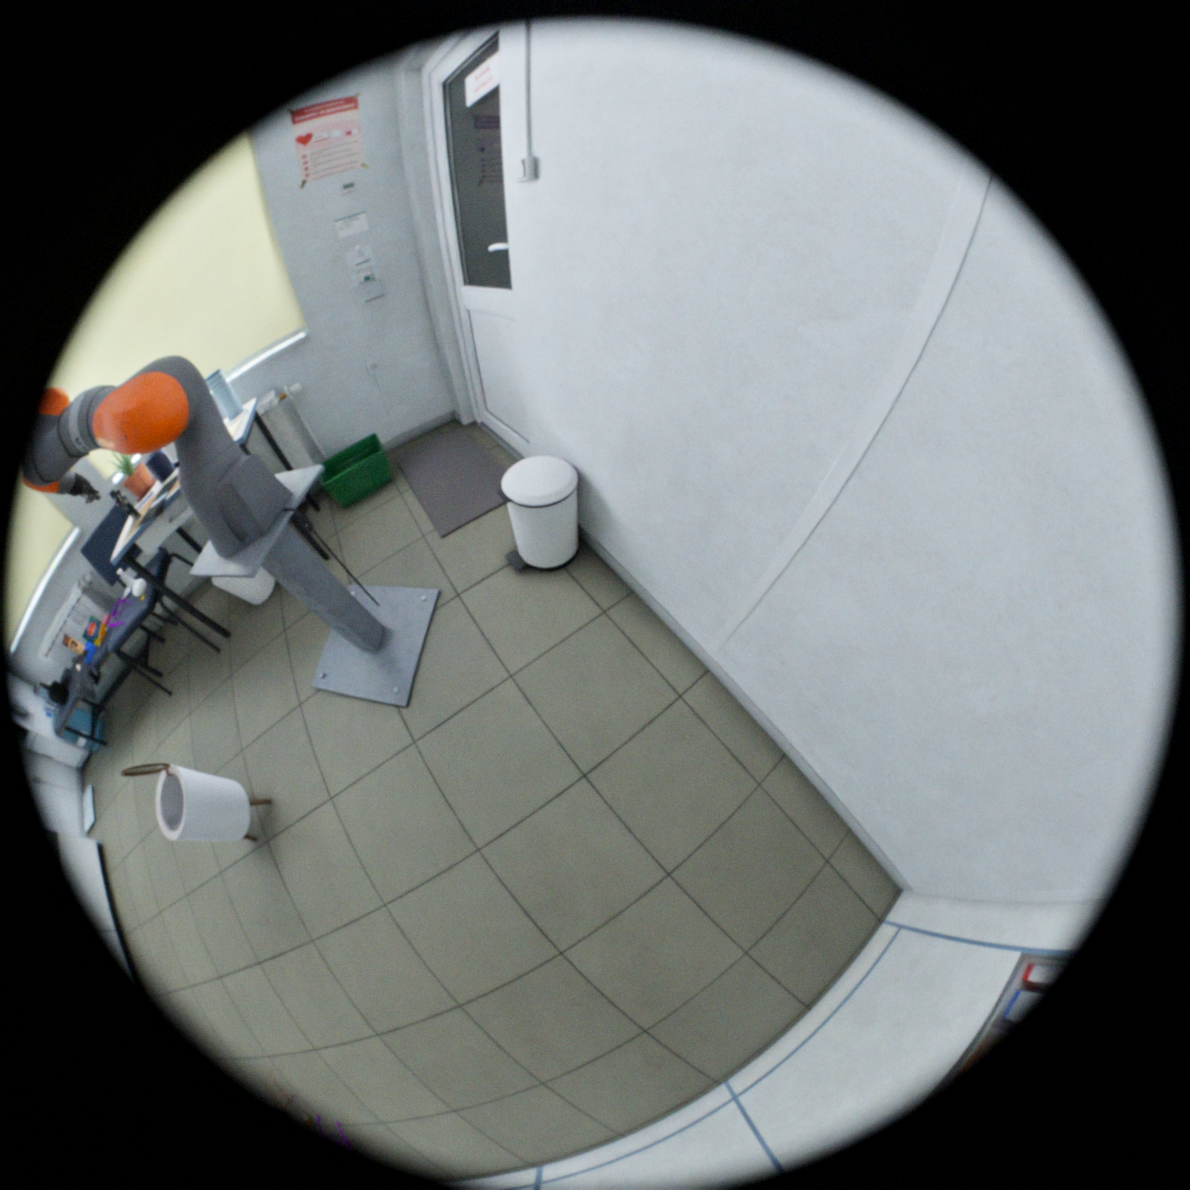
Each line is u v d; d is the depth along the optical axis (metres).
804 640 0.689
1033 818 0.232
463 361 1.510
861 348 0.285
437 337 1.398
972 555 0.293
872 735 0.615
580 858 0.816
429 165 0.553
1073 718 0.168
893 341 0.243
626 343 0.609
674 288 0.436
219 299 0.485
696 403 0.581
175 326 0.394
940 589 0.362
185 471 0.327
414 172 0.552
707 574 0.868
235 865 0.614
